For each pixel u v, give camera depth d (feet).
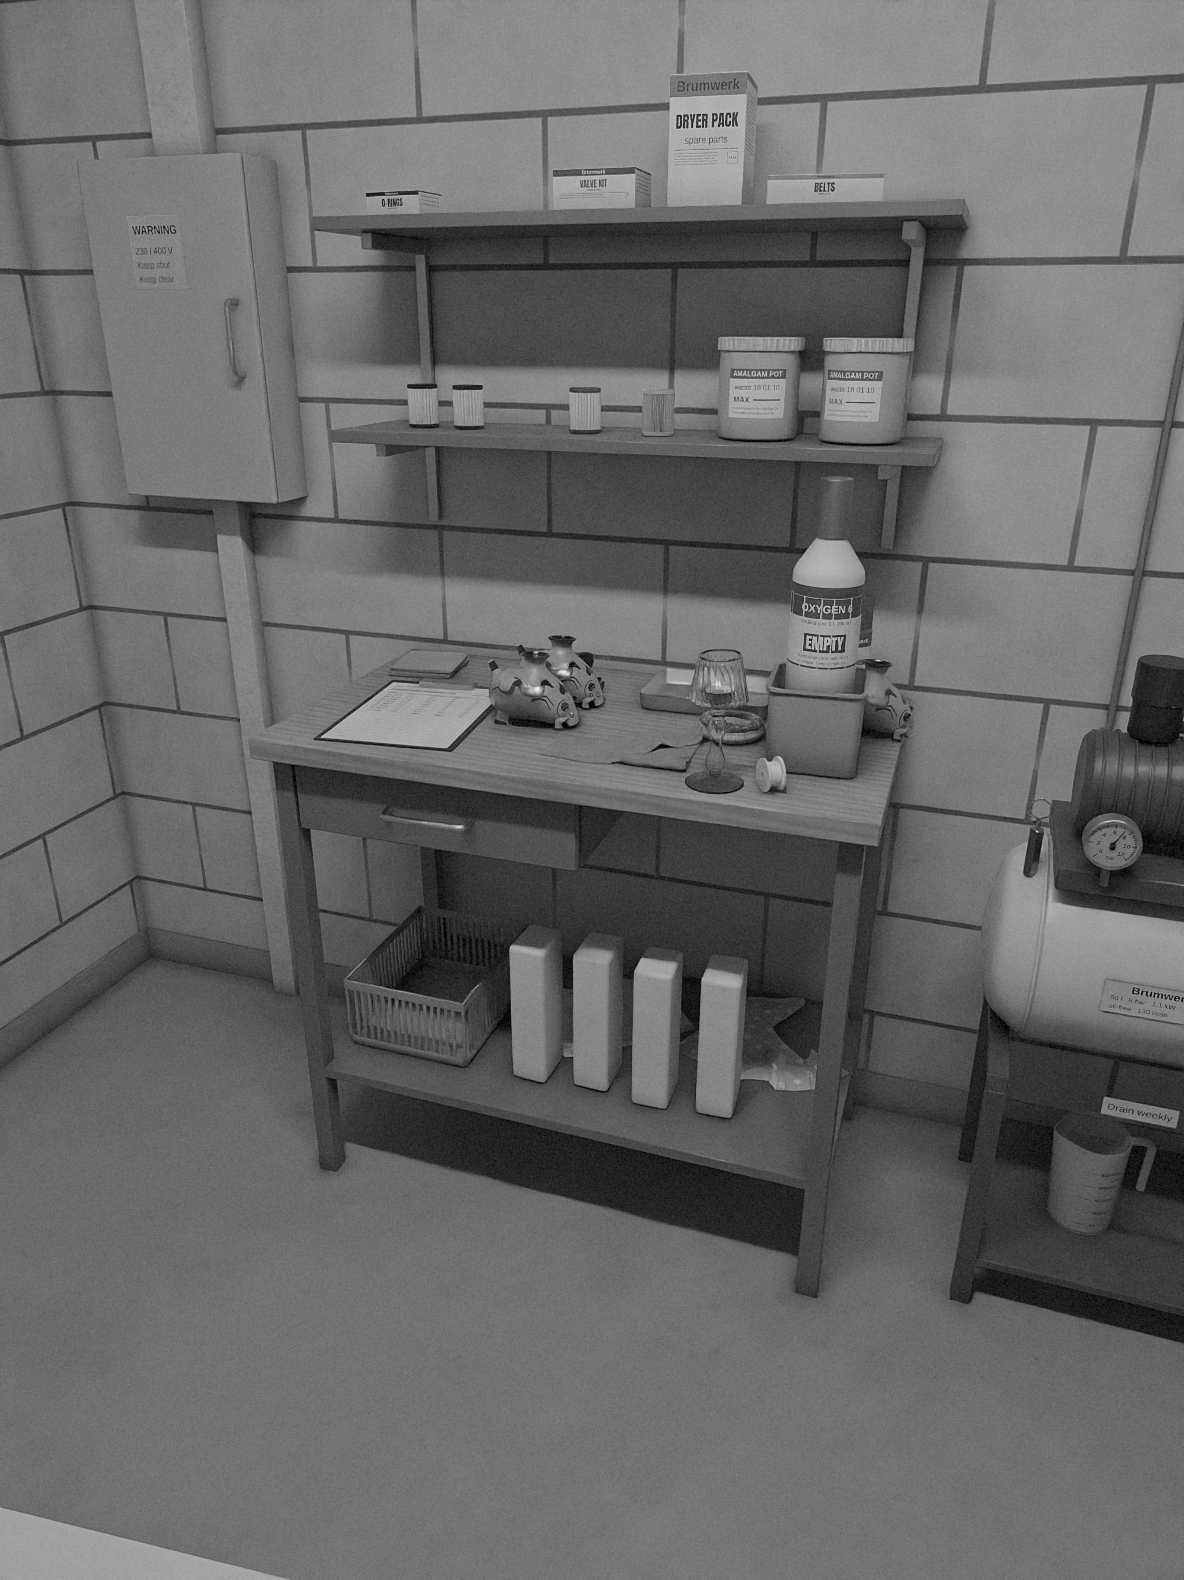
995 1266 5.841
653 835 7.278
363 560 7.226
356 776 5.733
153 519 7.639
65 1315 5.900
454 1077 6.518
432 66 5.984
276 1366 5.618
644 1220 6.541
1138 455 5.579
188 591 7.765
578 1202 6.672
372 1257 6.274
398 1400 5.443
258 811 8.128
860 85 5.385
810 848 6.949
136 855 8.871
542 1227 6.487
